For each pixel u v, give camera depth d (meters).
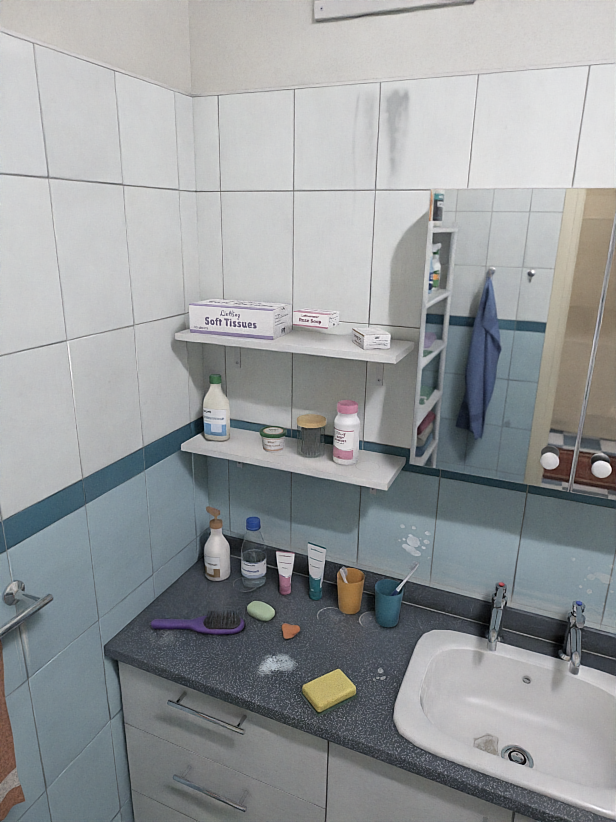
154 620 1.439
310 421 1.407
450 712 1.353
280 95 1.323
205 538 1.759
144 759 1.486
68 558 1.236
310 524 1.620
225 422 1.514
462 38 1.154
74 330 1.164
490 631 1.294
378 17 1.204
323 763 1.231
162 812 1.519
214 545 1.601
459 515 1.432
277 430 1.472
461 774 1.068
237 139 1.394
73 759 1.339
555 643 1.405
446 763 1.089
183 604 1.528
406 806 1.169
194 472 1.651
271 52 1.312
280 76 1.319
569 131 1.118
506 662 1.353
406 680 1.268
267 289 1.472
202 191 1.473
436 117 1.205
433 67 1.189
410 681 1.266
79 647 1.306
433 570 1.504
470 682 1.388
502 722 1.334
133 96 1.226
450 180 1.228
